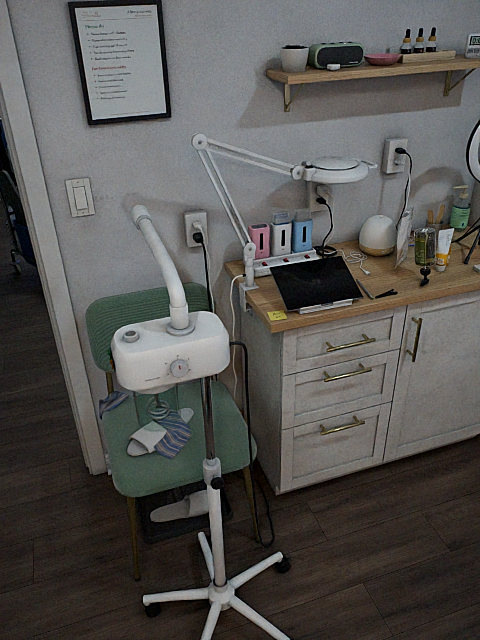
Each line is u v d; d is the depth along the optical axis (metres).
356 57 1.617
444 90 1.882
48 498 2.124
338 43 1.606
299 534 1.953
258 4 1.559
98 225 1.727
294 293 1.640
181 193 1.763
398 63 1.678
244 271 1.869
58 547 1.936
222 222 1.860
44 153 1.572
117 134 1.610
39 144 1.556
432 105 1.897
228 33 1.572
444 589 1.762
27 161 1.556
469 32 1.808
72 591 1.793
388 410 1.969
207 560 1.764
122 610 1.733
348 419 1.923
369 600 1.738
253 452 1.705
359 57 1.619
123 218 1.742
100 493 2.138
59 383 2.743
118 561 1.882
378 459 2.093
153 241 1.248
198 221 1.788
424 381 1.966
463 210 2.057
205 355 1.123
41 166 1.576
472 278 1.778
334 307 1.638
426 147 1.973
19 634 1.678
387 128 1.885
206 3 1.516
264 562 1.756
